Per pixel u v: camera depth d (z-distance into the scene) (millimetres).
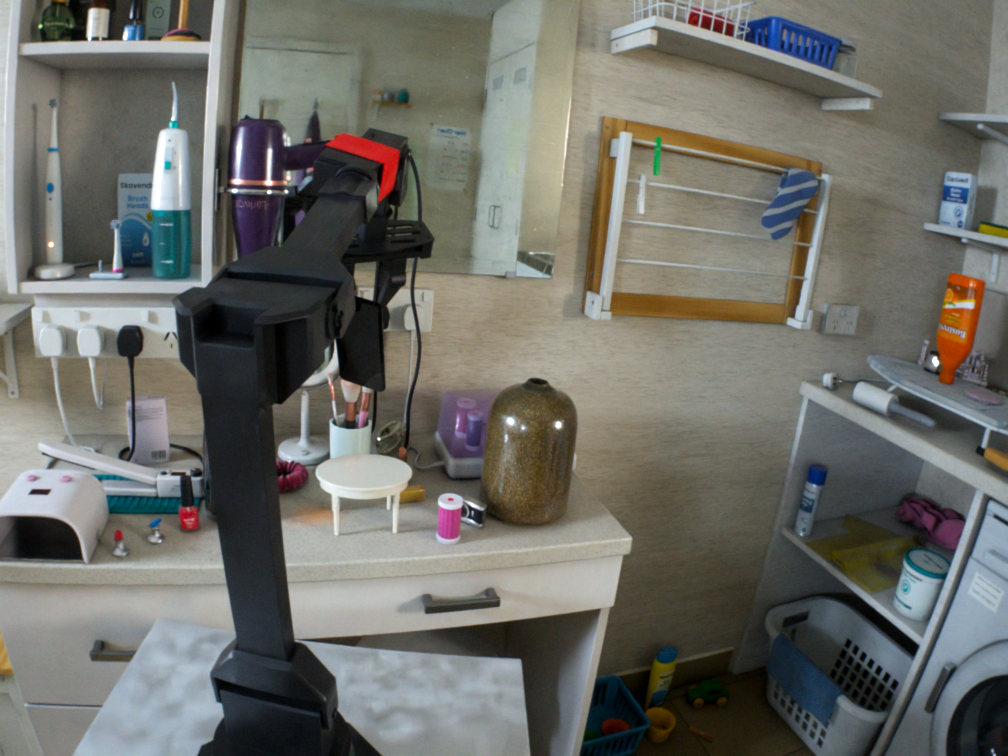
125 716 567
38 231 874
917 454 1220
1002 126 1357
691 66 1251
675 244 1354
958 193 1509
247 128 854
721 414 1523
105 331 883
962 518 1684
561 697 1182
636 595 1604
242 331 380
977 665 1019
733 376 1502
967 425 1346
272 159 878
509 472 953
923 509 1660
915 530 1694
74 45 743
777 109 1341
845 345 1601
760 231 1414
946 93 1496
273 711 465
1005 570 999
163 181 860
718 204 1360
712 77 1272
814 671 1465
